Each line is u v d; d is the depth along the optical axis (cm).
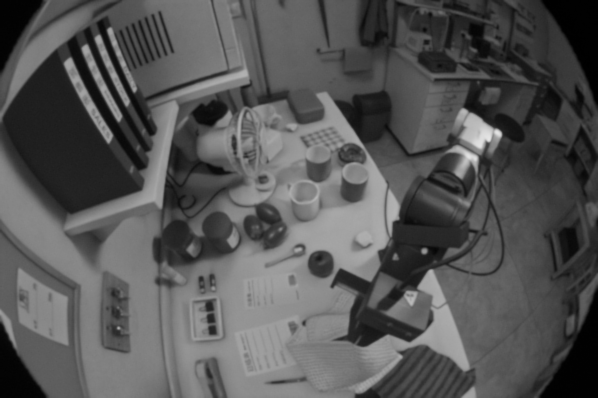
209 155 63.2
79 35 16.1
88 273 33.9
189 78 49.0
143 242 58.9
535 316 93.5
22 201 19.7
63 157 23.1
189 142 85.8
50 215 26.9
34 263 19.6
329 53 159.2
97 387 21.5
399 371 43.5
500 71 139.5
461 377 38.1
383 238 67.0
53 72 14.3
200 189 84.8
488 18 118.0
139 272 52.6
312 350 44.0
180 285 63.9
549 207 140.7
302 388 45.8
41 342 13.9
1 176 14.0
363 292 29.3
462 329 108.2
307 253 66.9
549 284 102.3
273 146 86.6
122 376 30.1
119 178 29.3
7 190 15.7
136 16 33.1
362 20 132.6
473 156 27.9
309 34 144.7
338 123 98.9
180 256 65.3
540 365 62.6
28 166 20.7
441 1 111.4
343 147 83.3
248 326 56.2
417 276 24.8
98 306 33.4
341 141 90.3
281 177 84.2
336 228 70.6
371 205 74.0
